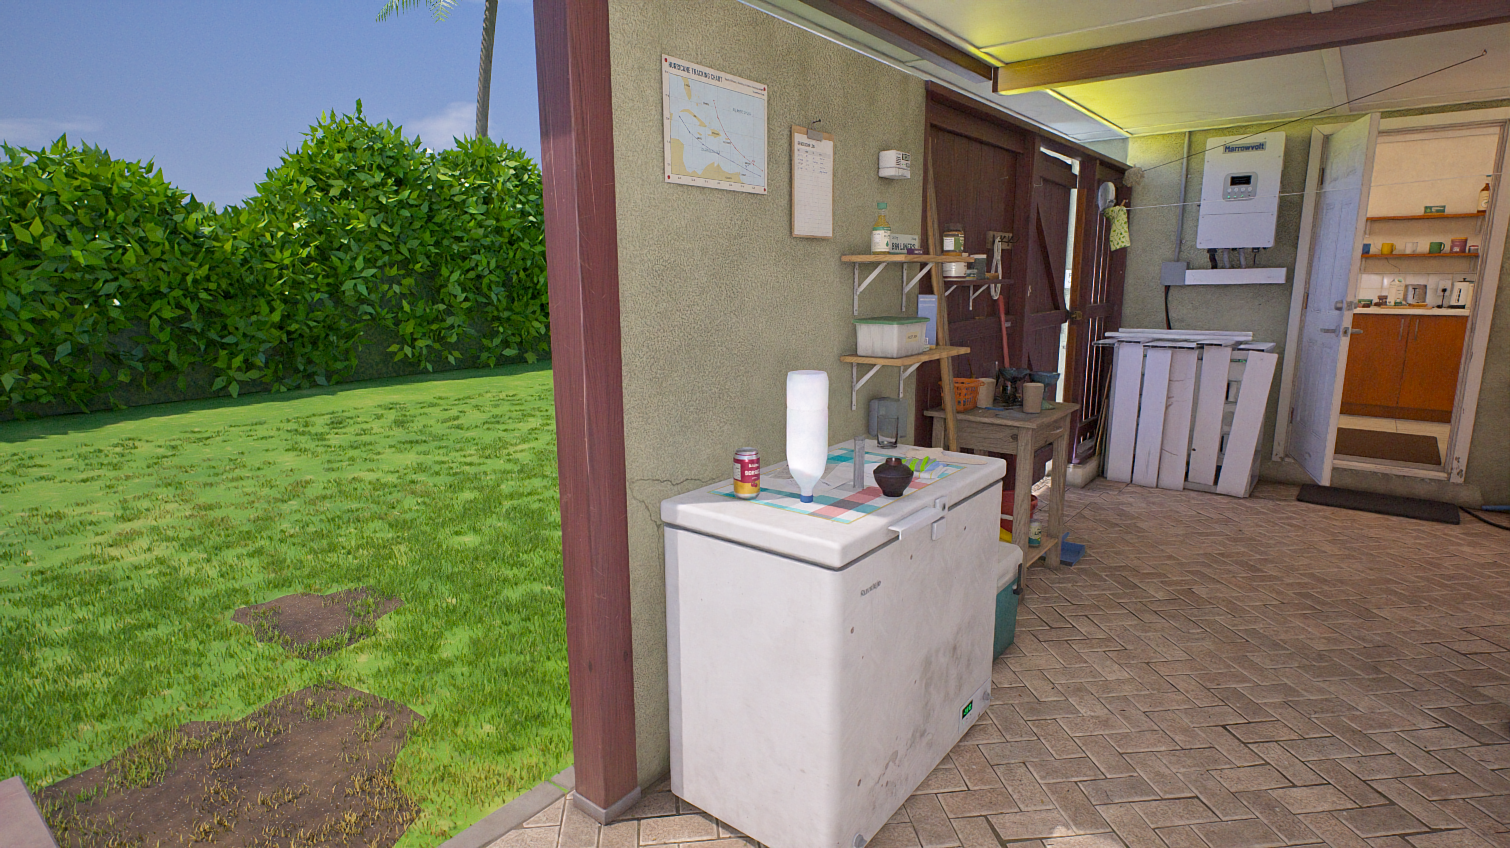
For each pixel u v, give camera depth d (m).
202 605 3.352
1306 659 2.859
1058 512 3.656
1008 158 3.903
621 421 1.895
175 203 8.814
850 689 1.720
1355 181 4.219
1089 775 2.197
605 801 1.999
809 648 1.695
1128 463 5.218
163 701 2.597
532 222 12.640
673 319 2.029
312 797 2.129
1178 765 2.240
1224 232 4.999
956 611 2.160
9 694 2.614
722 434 2.240
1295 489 5.066
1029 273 4.071
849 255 2.671
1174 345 4.935
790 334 2.448
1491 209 4.432
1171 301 5.480
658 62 1.890
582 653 1.955
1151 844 1.931
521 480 5.395
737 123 2.133
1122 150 5.527
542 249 12.250
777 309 2.380
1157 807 2.064
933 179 3.151
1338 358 4.295
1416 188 6.492
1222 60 3.090
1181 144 5.299
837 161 2.546
